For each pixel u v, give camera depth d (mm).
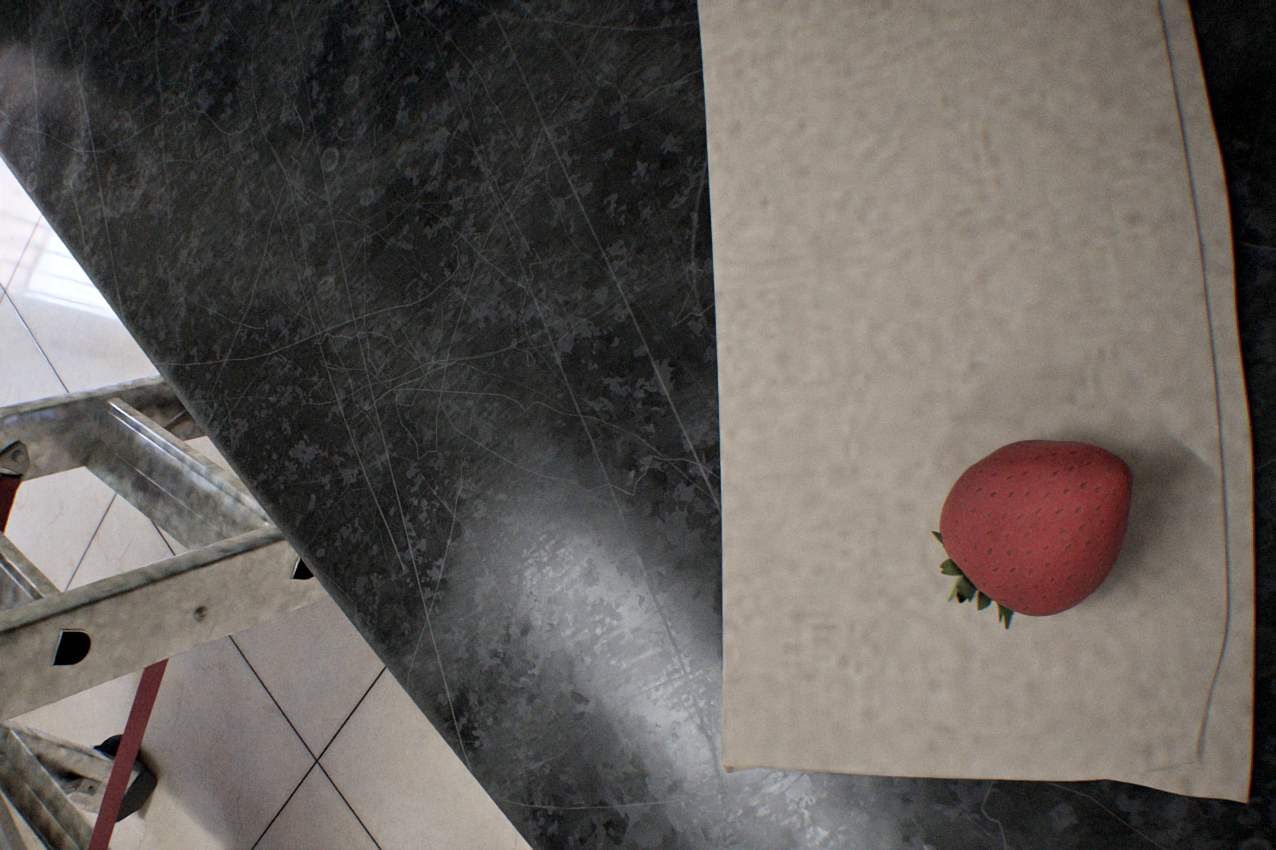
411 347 217
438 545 210
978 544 126
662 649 179
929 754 148
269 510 240
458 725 204
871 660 155
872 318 157
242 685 1464
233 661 1479
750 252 170
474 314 208
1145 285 133
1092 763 134
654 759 179
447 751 1244
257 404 244
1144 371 132
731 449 171
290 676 1408
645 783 179
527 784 194
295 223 241
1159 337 131
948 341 150
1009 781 143
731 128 173
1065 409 139
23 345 1896
